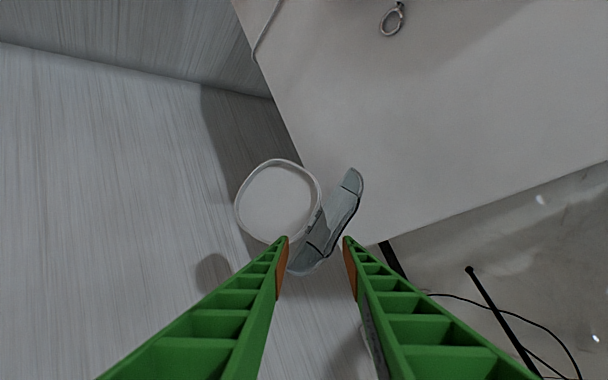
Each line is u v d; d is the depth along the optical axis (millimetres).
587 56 136
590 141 138
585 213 616
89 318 393
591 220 610
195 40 669
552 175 151
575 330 647
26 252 386
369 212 250
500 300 761
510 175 165
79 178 477
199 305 79
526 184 160
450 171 192
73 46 569
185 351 62
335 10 260
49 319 367
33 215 412
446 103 190
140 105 636
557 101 146
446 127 191
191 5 587
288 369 539
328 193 290
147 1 545
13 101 473
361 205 257
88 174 489
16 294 360
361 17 238
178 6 578
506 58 162
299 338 589
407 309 83
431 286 914
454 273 852
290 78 323
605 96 133
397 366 55
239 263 590
